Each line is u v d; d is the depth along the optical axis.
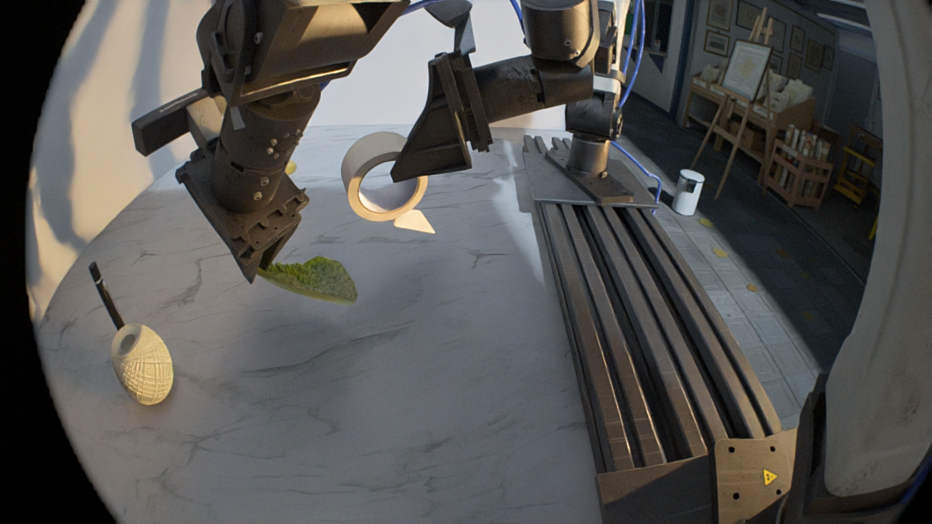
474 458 0.270
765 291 1.813
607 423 0.262
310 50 0.143
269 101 0.173
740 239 2.290
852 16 2.817
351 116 0.975
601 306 0.377
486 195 0.660
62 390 0.149
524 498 0.243
